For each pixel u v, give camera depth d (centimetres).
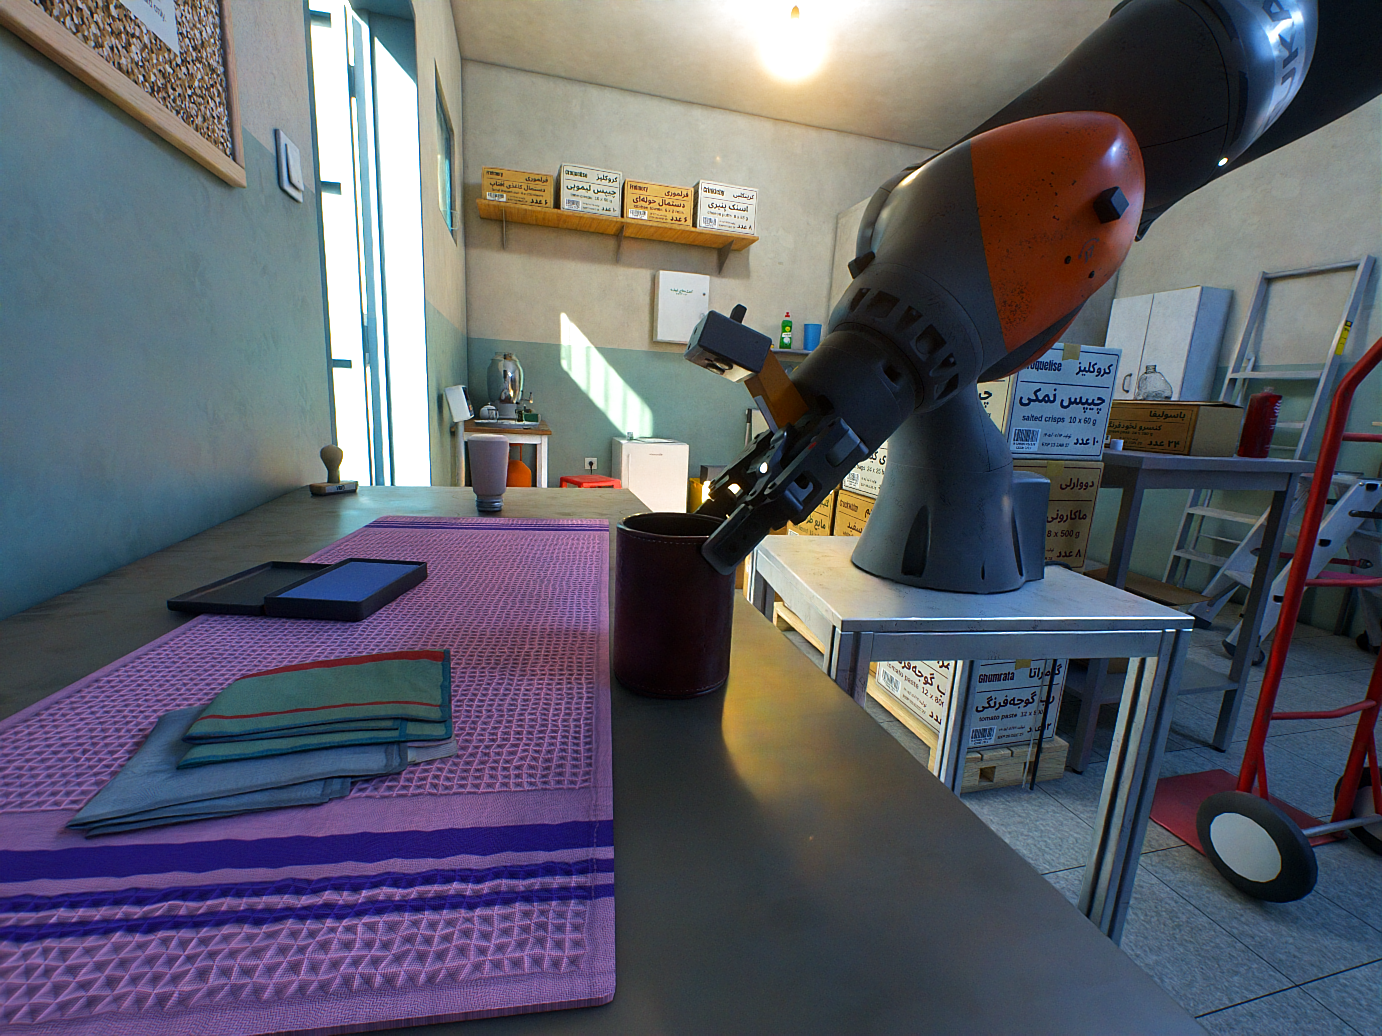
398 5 200.3
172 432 63.3
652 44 343.0
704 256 432.0
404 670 34.0
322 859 22.1
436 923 19.7
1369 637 258.7
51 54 46.1
